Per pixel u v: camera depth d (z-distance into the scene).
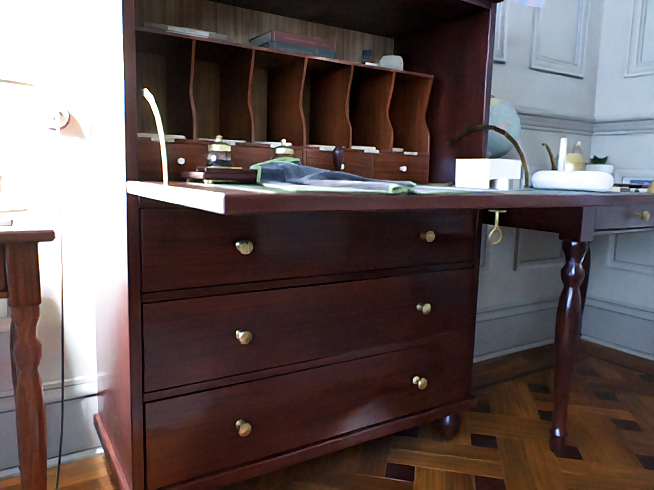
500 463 1.431
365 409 1.323
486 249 2.188
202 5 1.375
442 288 1.417
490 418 1.695
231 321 1.093
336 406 1.272
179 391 1.053
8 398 1.296
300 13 1.469
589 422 1.698
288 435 1.207
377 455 1.455
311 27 1.554
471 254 1.462
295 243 1.152
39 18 1.242
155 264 0.993
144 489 1.040
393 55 1.561
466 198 0.743
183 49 1.217
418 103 1.600
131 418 1.009
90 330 1.392
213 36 1.216
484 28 1.406
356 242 1.242
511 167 1.037
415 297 1.367
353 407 1.301
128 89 0.931
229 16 1.418
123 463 1.098
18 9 1.218
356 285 1.258
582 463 1.442
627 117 2.328
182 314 1.034
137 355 0.999
